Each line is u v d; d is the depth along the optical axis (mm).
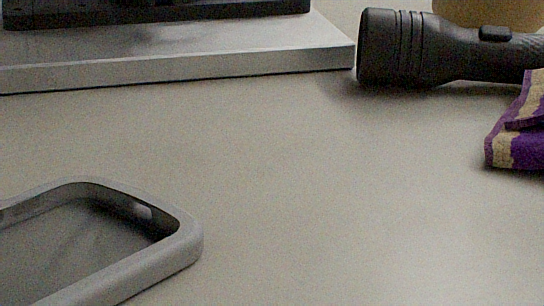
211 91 537
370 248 372
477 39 528
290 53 561
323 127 489
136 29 590
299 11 627
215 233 382
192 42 565
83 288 319
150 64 541
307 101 524
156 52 546
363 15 548
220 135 477
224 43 564
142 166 441
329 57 568
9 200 380
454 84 553
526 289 344
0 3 646
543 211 403
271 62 560
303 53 563
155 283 346
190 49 552
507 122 462
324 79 558
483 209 404
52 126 485
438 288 345
